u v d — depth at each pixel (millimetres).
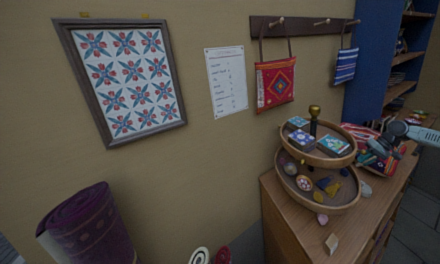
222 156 677
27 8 320
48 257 426
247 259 954
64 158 400
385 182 700
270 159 864
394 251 1082
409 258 1038
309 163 501
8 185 358
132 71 432
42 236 304
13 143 349
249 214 868
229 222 793
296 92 861
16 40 321
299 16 727
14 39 320
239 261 913
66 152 400
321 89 993
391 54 863
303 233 548
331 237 497
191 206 646
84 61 376
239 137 707
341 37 893
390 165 688
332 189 549
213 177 675
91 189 402
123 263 420
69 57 353
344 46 1032
